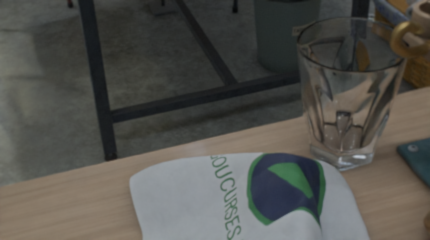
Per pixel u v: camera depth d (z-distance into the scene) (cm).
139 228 51.9
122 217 53.0
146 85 227.0
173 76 231.0
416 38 48.3
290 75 199.0
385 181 55.3
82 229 52.1
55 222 52.8
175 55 242.7
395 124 61.6
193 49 245.8
